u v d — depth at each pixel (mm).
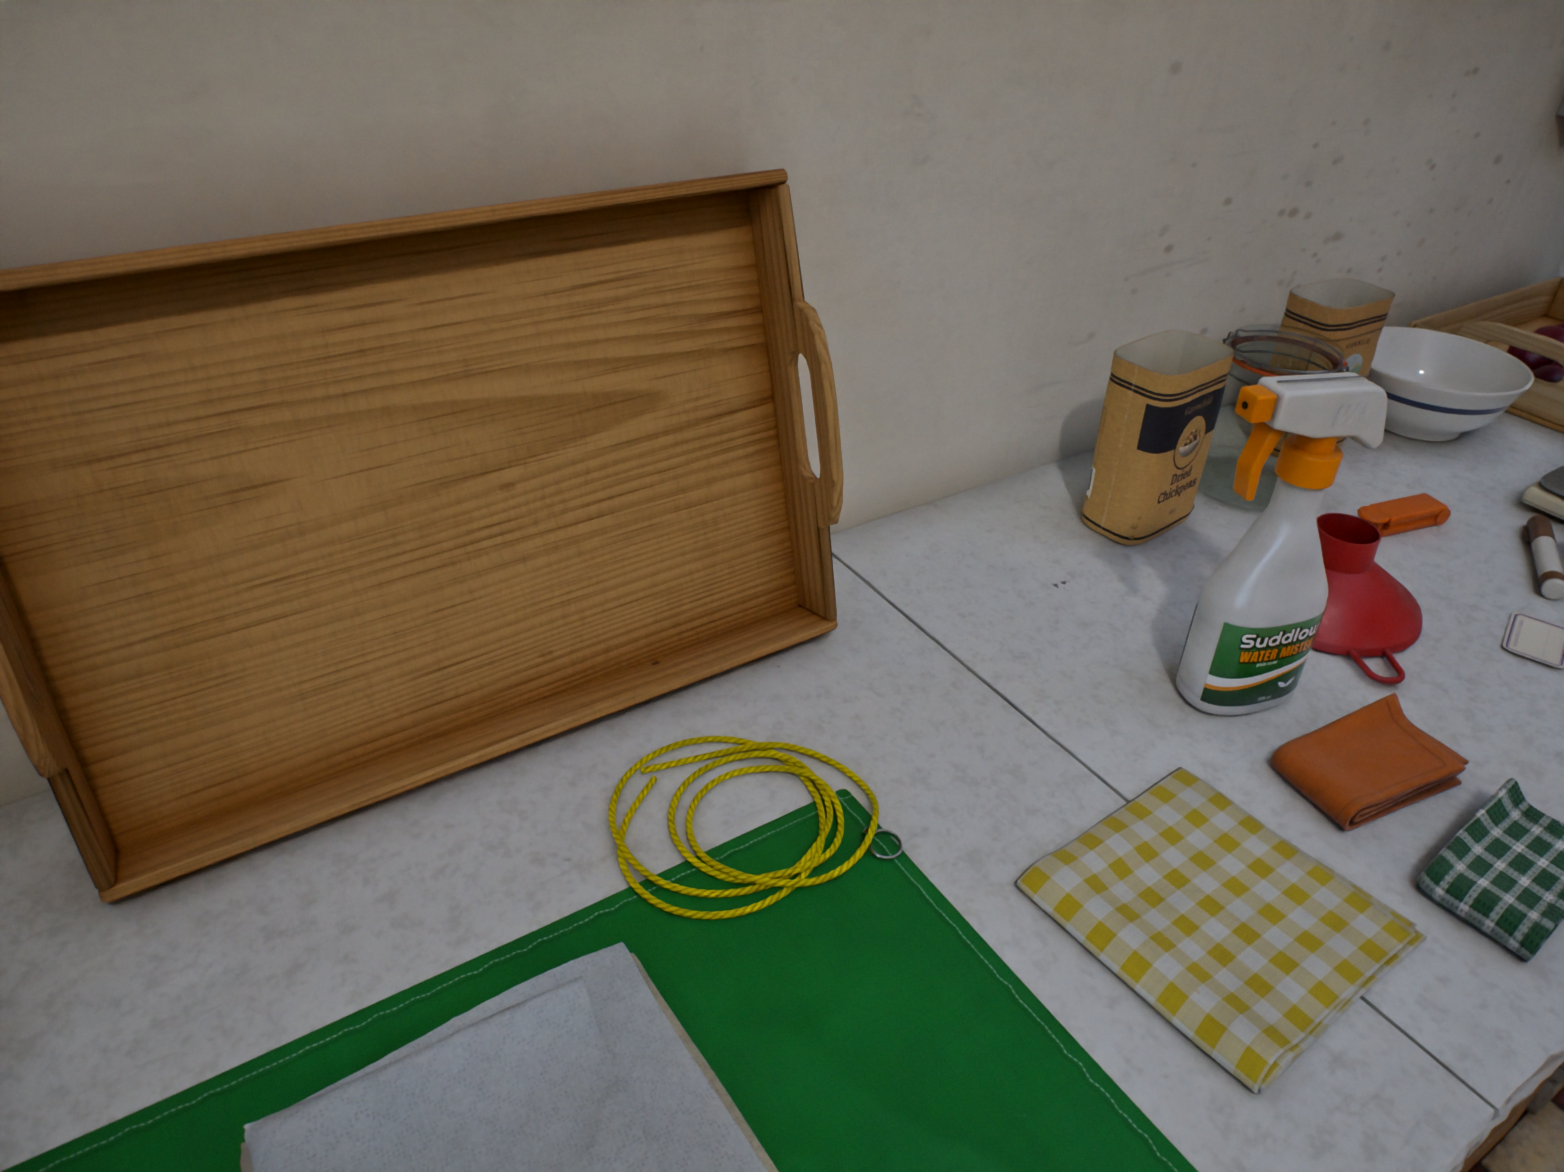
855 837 590
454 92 544
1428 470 983
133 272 466
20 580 503
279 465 552
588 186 607
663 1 580
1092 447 997
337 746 604
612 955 501
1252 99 886
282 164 516
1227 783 635
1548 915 536
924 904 553
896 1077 473
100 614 524
